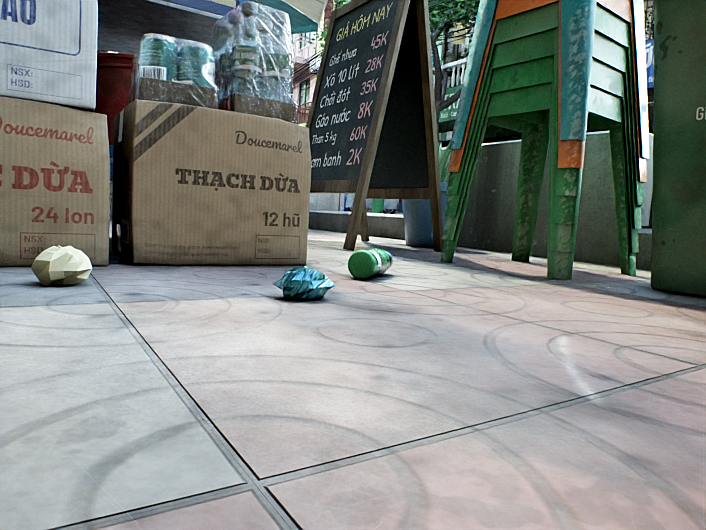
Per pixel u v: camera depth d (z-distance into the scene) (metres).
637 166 1.201
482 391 0.325
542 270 1.228
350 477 0.209
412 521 0.181
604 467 0.230
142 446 0.224
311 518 0.179
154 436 0.235
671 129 0.899
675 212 0.904
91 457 0.211
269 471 0.210
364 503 0.191
